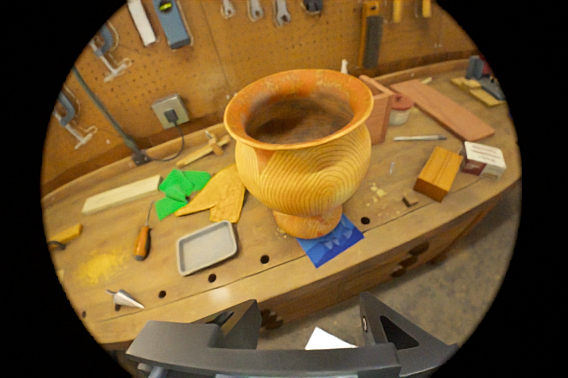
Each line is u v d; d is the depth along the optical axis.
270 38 0.621
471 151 0.478
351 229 0.457
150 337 0.065
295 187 0.266
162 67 0.583
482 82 0.717
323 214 0.423
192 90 0.660
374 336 0.079
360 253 0.421
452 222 0.450
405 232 0.432
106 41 0.455
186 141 0.743
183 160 0.687
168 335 0.066
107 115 0.572
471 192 0.461
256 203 0.548
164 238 0.522
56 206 0.697
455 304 0.988
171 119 0.644
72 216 0.639
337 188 0.273
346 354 0.053
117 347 0.399
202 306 0.400
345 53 0.723
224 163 0.676
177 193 0.573
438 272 1.118
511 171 0.472
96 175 0.710
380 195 0.502
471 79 0.748
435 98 0.704
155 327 0.070
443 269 1.122
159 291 0.432
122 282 0.456
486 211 0.759
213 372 0.054
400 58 0.795
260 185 0.286
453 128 0.588
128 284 0.451
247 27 0.580
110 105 0.601
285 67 0.701
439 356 0.062
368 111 0.240
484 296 0.962
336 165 0.259
